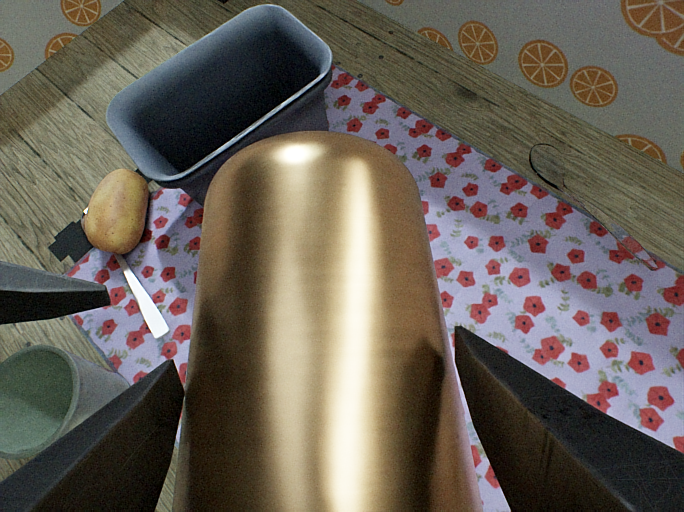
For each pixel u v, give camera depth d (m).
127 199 0.491
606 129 0.503
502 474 0.080
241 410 0.084
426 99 0.554
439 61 0.574
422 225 0.113
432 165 0.515
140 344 0.472
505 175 0.499
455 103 0.546
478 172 0.504
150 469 0.084
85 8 0.662
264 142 0.107
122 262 0.501
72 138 0.598
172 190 0.544
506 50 0.517
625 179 0.481
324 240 0.093
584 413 0.064
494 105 0.538
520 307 0.441
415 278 0.100
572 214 0.472
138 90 0.428
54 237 0.539
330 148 0.102
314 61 0.431
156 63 0.634
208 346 0.094
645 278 0.437
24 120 0.621
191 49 0.436
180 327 0.474
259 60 0.480
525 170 0.499
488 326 0.437
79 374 0.368
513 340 0.429
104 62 0.647
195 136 0.494
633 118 0.468
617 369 0.409
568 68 0.478
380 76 0.576
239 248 0.097
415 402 0.088
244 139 0.400
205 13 0.662
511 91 0.543
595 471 0.053
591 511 0.055
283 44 0.465
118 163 0.572
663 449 0.055
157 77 0.431
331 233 0.094
